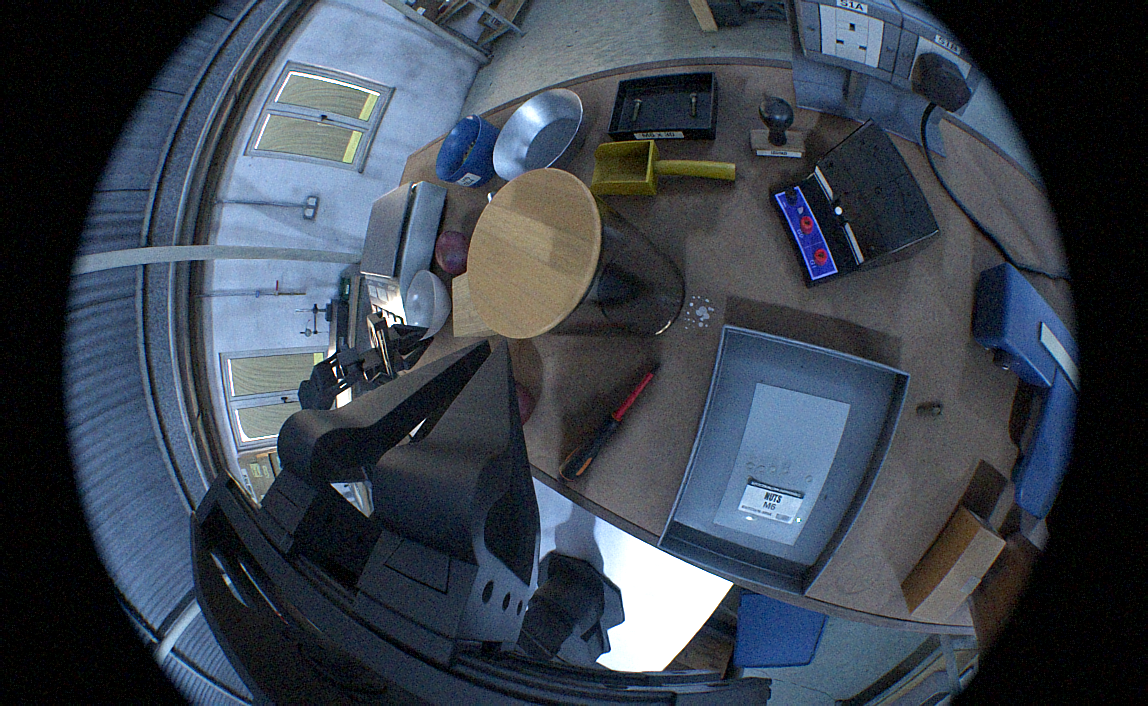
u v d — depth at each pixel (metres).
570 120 0.330
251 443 1.475
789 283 0.216
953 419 0.107
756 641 0.692
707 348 0.270
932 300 0.121
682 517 0.289
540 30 1.440
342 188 1.604
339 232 1.745
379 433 0.061
